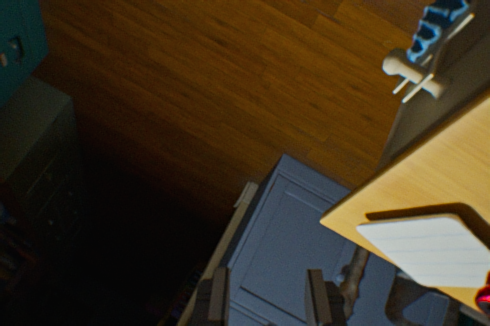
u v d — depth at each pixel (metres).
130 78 2.131
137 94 2.221
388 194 0.477
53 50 2.231
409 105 0.522
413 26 1.268
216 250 2.278
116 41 1.940
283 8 1.414
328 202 2.033
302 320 1.827
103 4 1.779
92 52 2.092
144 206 3.558
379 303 1.926
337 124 1.750
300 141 1.946
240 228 2.135
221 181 2.598
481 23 0.661
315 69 1.565
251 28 1.540
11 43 1.886
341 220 0.567
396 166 0.435
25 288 5.081
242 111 1.953
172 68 1.922
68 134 2.806
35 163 2.578
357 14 1.315
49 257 3.873
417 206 0.472
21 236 3.237
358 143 1.787
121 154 2.916
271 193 1.986
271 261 1.884
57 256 4.139
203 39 1.690
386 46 1.361
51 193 3.096
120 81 2.192
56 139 2.685
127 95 2.272
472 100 0.349
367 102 1.584
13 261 3.851
